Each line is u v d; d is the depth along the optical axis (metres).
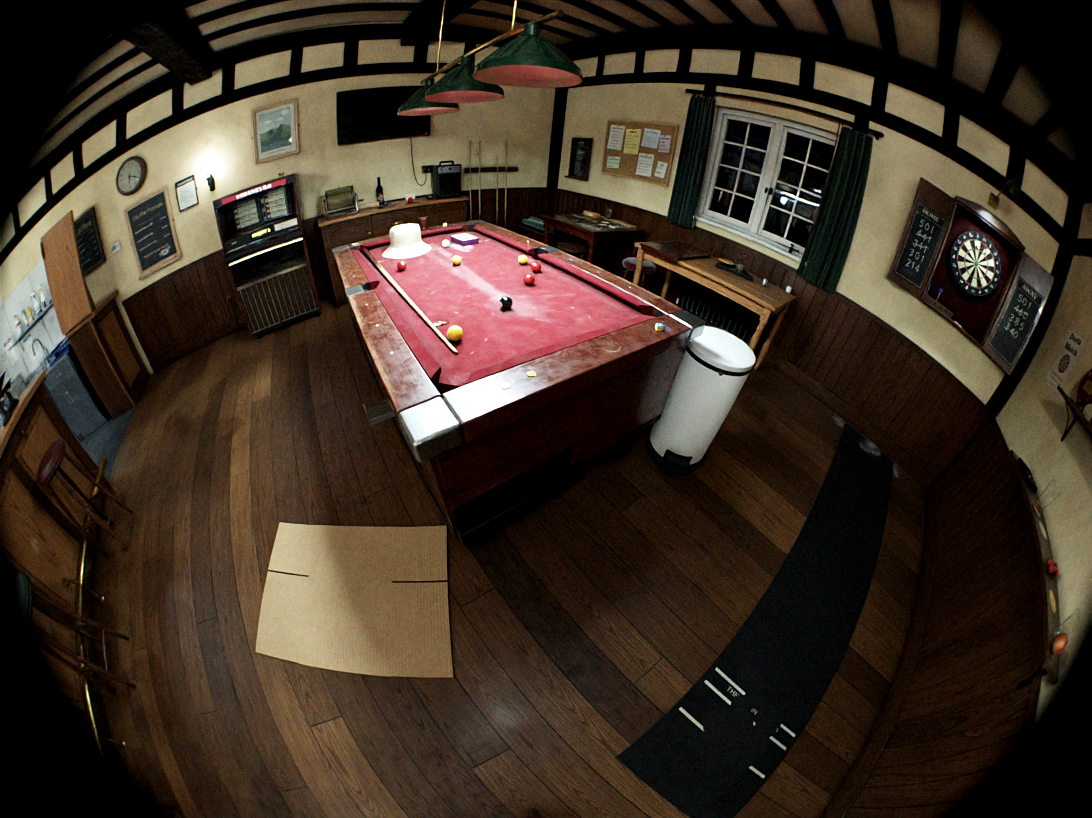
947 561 0.852
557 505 1.485
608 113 2.774
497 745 0.685
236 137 1.364
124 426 1.211
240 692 0.523
